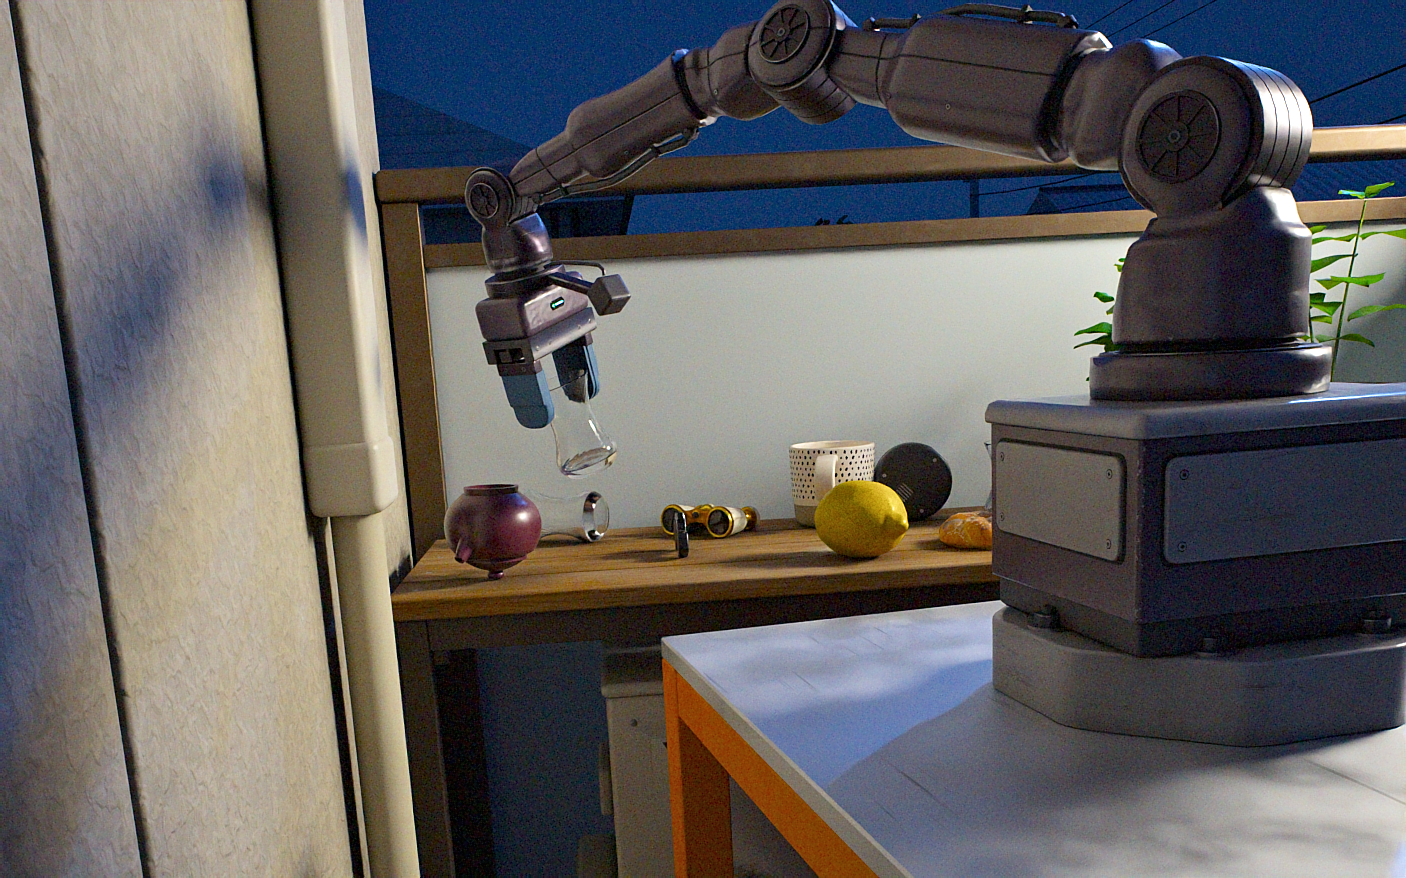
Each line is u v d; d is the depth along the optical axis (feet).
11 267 1.735
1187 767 2.109
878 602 3.847
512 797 5.232
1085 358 5.030
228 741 2.536
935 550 4.064
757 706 2.581
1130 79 2.340
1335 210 4.948
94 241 2.027
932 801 2.019
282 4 3.052
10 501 1.687
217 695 2.486
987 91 2.543
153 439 2.231
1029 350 5.008
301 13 3.059
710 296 4.878
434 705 3.809
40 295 1.819
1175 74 2.261
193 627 2.374
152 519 2.200
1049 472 2.380
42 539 1.774
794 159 4.700
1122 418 2.134
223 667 2.535
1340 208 4.948
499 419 4.916
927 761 2.204
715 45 3.028
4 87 1.750
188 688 2.325
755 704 2.595
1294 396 2.242
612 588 3.758
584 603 3.760
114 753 1.972
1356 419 2.182
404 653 3.769
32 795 1.694
